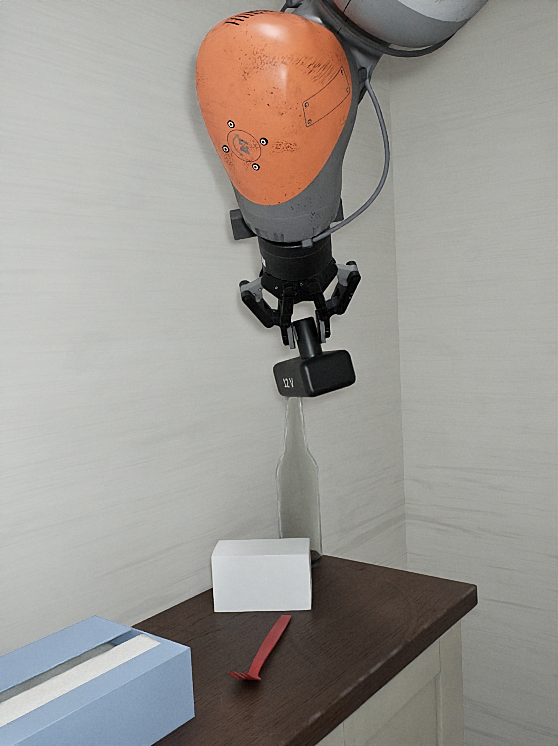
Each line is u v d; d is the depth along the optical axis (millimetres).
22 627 800
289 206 648
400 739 895
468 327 1382
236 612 943
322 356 819
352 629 875
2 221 776
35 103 806
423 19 467
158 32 950
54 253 828
